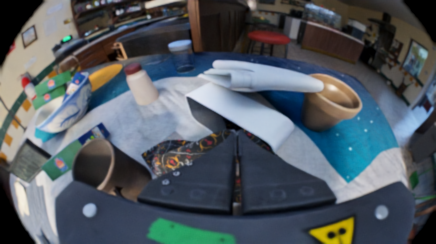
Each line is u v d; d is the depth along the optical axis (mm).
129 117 280
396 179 138
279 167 61
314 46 2571
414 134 973
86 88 253
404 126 1121
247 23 5257
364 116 271
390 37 1311
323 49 2552
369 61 2665
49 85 158
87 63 1053
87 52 973
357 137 229
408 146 863
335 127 249
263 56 476
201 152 142
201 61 445
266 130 156
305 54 2508
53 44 550
